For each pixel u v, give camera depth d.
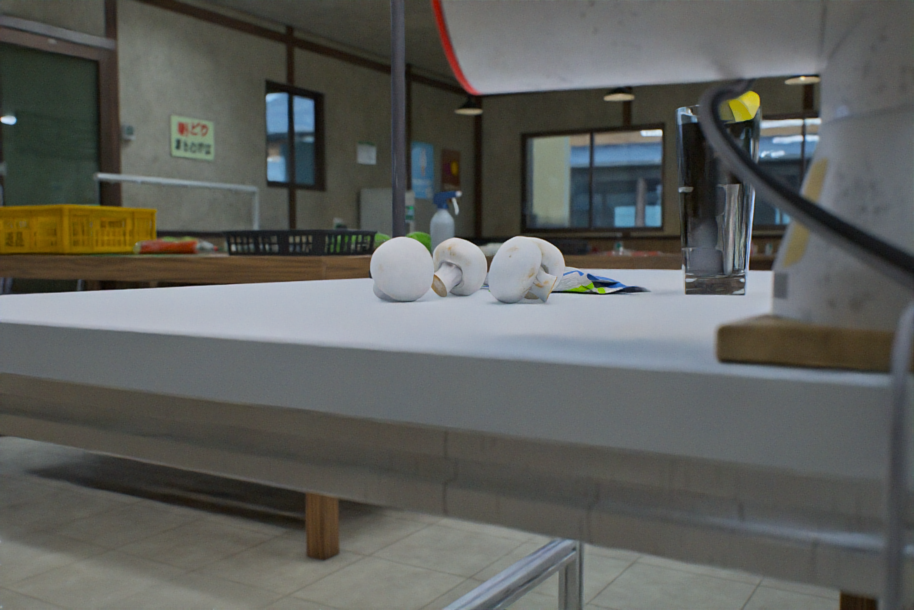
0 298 0.719
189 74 6.690
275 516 2.585
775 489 0.294
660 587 2.038
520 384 0.331
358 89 8.472
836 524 0.292
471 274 0.725
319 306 0.611
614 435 0.312
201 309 0.583
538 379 0.326
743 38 0.322
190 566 2.177
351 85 8.378
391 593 2.005
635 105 9.372
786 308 0.325
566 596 1.735
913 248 0.278
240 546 2.324
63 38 5.711
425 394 0.353
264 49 7.367
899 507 0.233
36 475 3.059
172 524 2.511
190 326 0.454
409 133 9.228
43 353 0.486
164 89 6.493
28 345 0.492
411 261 0.655
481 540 2.369
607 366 0.312
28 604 1.945
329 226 8.164
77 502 2.731
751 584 2.055
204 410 0.435
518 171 10.119
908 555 0.277
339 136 8.248
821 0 0.302
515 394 0.332
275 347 0.395
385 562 2.204
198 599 1.971
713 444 0.294
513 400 0.332
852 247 0.274
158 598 1.977
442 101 9.768
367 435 0.383
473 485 0.359
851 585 0.283
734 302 0.649
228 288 0.897
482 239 10.403
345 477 0.391
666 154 9.231
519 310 0.568
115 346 0.453
